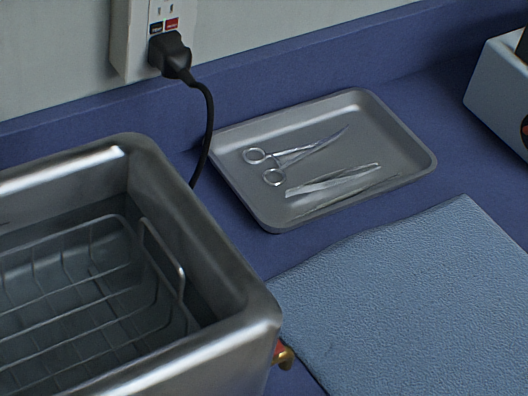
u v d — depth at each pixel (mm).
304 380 815
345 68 1058
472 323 882
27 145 855
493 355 859
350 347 841
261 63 966
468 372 842
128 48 822
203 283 615
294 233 934
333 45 1015
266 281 879
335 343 841
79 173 638
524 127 974
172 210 624
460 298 902
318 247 926
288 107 1030
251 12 936
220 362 551
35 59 818
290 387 808
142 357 539
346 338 847
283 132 1034
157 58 827
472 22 1144
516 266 940
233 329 556
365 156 1028
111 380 520
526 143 1017
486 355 858
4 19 770
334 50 1023
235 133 997
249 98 995
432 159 1005
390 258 923
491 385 836
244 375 583
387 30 1054
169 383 532
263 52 969
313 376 819
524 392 836
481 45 1194
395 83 1129
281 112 1022
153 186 637
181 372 536
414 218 966
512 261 944
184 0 820
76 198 654
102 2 817
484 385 834
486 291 913
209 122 803
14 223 635
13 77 818
